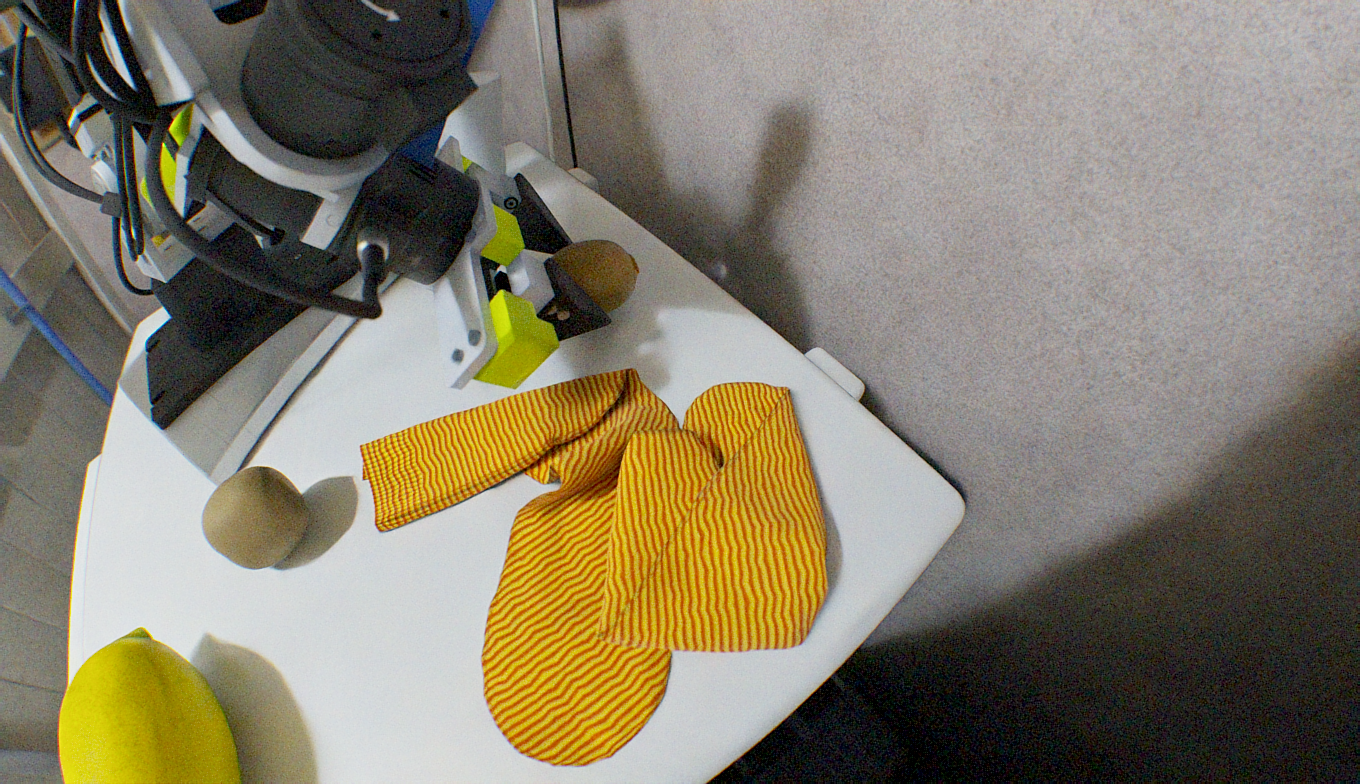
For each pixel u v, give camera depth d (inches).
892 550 6.86
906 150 9.33
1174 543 6.31
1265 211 3.14
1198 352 5.16
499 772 4.54
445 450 7.73
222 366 8.04
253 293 8.85
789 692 5.48
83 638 3.70
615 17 15.27
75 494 12.45
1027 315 8.54
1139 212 5.45
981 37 6.45
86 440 14.98
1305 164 2.19
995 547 11.77
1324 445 2.74
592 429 8.30
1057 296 7.72
